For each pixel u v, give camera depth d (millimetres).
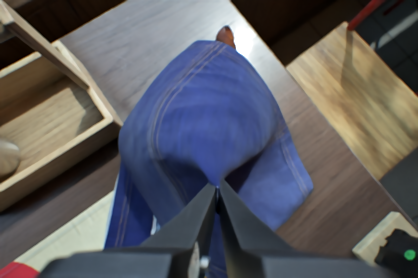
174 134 146
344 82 651
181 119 153
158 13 346
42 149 299
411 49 1215
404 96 653
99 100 264
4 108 303
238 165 143
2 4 160
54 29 373
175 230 78
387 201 320
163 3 349
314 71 651
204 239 90
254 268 55
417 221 1075
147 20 343
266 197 292
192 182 144
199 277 85
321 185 318
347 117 635
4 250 285
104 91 322
